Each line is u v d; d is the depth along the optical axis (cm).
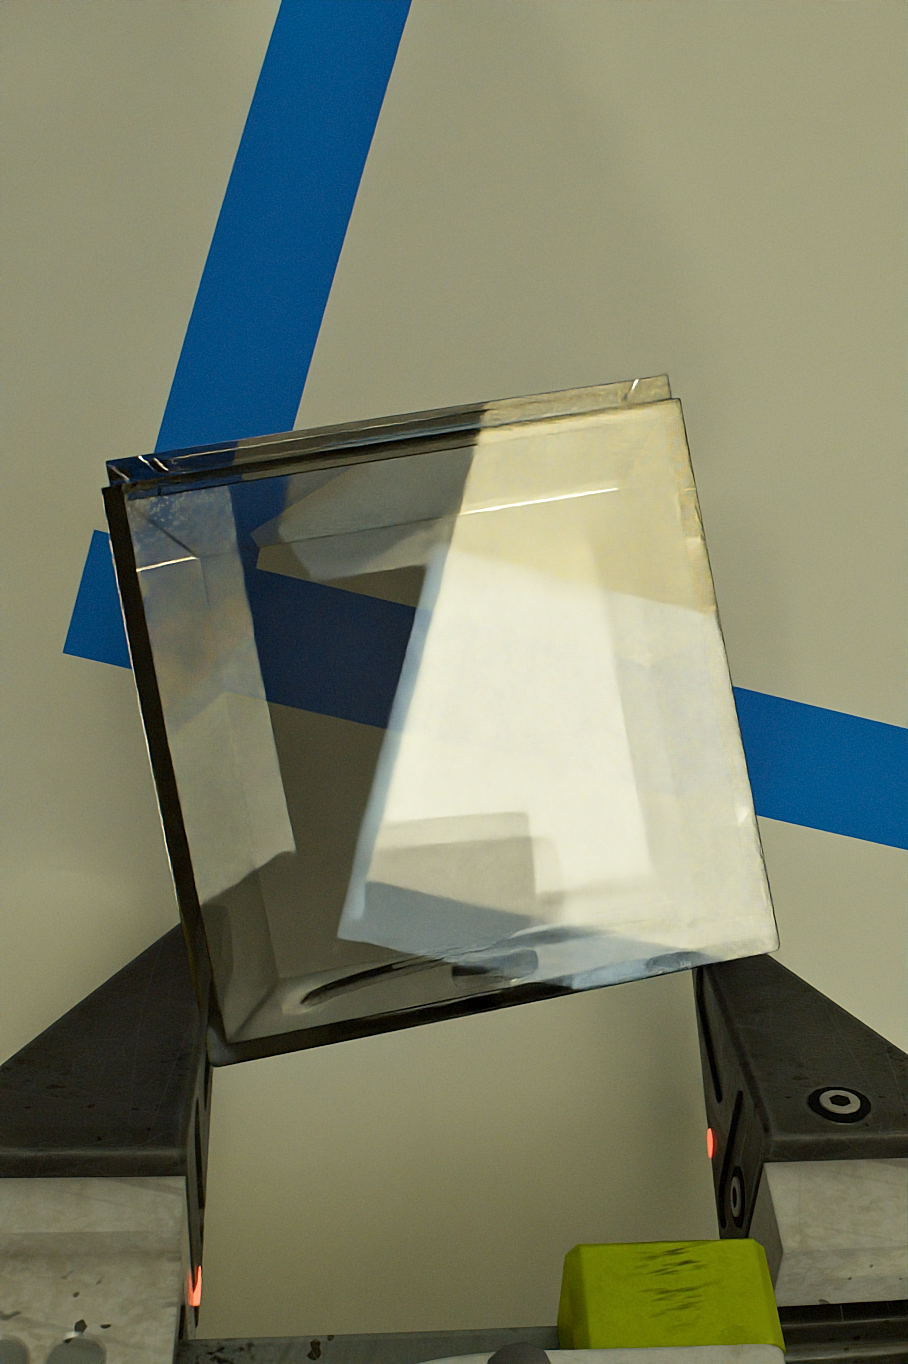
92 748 30.1
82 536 30.1
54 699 30.0
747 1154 23.6
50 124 30.0
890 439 33.4
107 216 30.2
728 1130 24.8
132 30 30.3
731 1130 24.7
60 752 30.0
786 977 26.5
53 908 29.9
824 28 33.1
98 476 30.1
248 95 30.7
